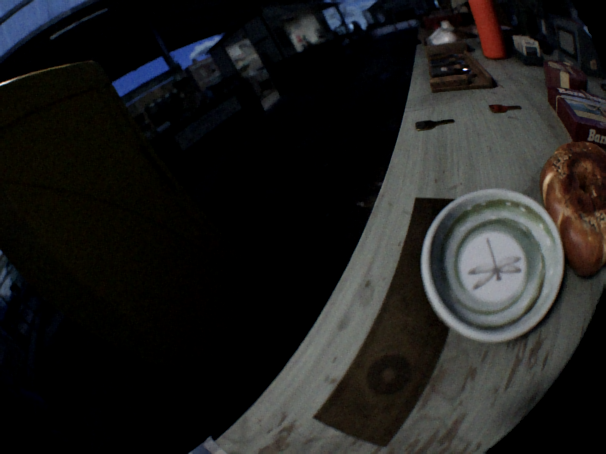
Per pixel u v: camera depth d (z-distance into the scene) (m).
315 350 0.097
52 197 0.313
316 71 5.832
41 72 0.284
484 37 0.244
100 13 2.184
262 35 4.696
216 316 0.685
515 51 0.200
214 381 0.658
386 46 6.183
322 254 1.063
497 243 0.076
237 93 4.012
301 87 5.312
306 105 3.627
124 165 0.583
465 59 0.307
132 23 4.730
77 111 0.434
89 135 0.468
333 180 1.538
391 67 3.429
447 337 0.064
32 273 0.384
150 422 0.432
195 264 0.740
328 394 0.070
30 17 1.211
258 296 1.017
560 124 0.072
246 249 1.372
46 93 0.308
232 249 0.989
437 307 0.067
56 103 0.354
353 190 1.345
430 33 0.689
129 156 0.619
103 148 0.513
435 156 0.173
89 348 0.998
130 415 0.452
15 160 0.212
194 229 0.812
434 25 0.800
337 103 2.958
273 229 1.416
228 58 5.815
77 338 1.146
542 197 0.063
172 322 0.495
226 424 0.445
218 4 7.278
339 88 3.647
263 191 1.894
